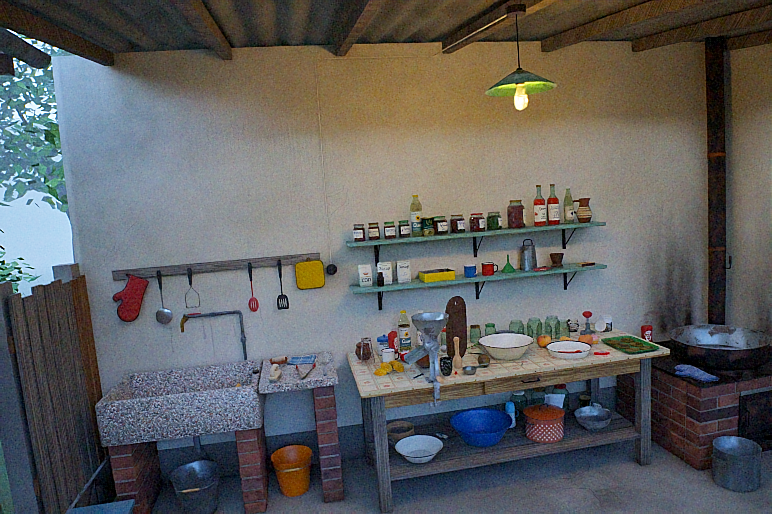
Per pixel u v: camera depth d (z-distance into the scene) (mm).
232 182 3378
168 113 3268
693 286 4051
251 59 3322
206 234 3382
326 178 3479
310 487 3355
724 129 3769
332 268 3490
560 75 3688
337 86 3431
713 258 3893
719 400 3134
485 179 3669
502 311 3790
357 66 3441
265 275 3474
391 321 3654
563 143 3743
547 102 3691
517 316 3814
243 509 3146
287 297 3469
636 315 3986
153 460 3311
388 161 3539
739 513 2715
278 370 3132
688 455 3242
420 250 3639
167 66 3238
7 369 2383
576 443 3240
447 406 3790
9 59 2367
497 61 3599
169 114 3270
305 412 3613
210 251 3397
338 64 3418
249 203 3410
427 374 3046
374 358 3427
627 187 3865
